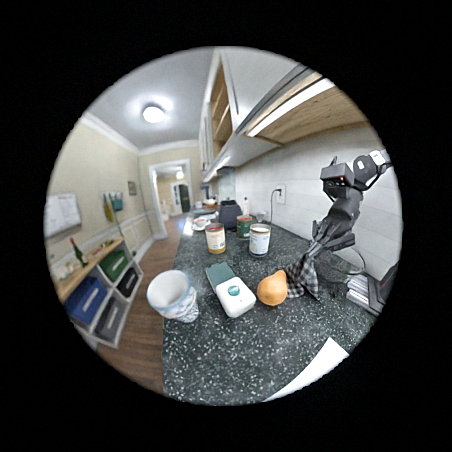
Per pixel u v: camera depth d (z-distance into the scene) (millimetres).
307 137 226
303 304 131
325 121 101
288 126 209
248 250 373
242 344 90
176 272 151
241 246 406
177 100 584
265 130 272
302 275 152
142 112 543
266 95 93
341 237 101
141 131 937
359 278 87
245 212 834
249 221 421
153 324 543
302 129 197
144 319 561
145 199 2131
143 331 431
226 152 544
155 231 2506
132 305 666
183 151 2026
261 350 73
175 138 1610
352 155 95
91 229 555
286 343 72
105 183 778
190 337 103
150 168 1890
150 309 700
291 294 161
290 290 174
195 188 2487
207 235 351
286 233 472
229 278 203
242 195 1005
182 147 1973
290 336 81
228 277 207
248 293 151
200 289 218
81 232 393
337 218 126
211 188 2616
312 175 286
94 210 613
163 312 85
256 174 689
